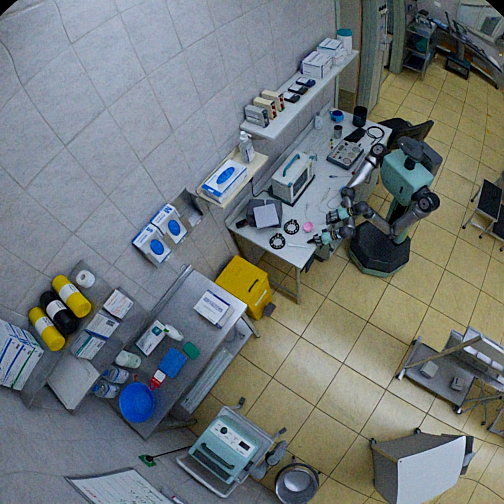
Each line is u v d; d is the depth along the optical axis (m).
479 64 3.744
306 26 1.639
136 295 1.631
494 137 3.246
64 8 0.503
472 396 2.032
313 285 2.740
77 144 0.940
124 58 0.901
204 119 1.404
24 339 0.953
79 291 1.122
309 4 1.522
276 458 1.591
